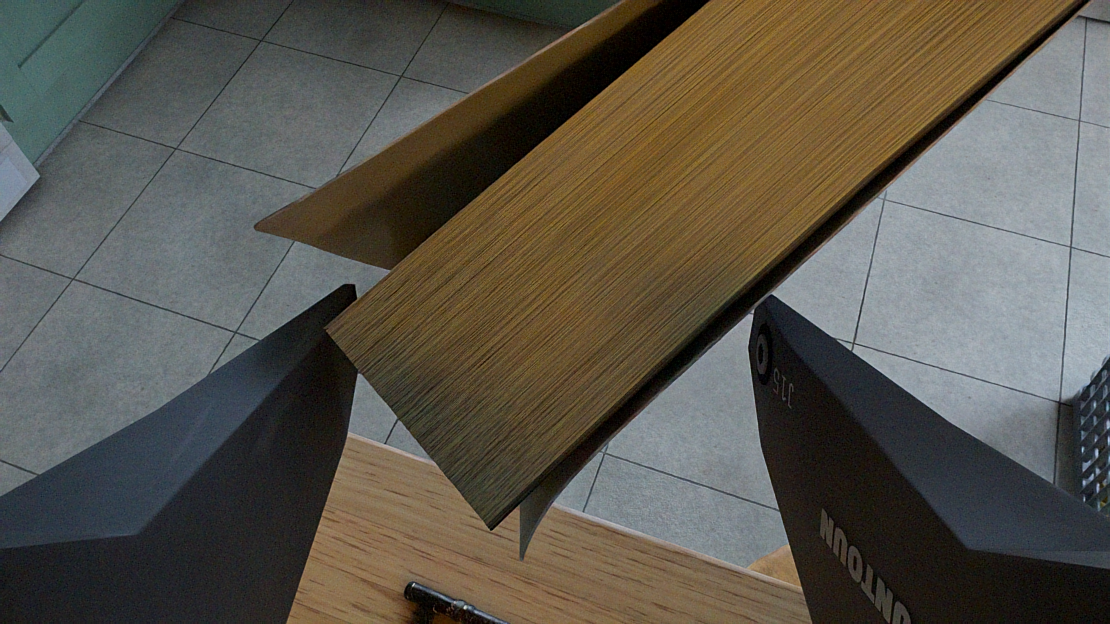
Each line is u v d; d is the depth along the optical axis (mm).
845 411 94
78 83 1759
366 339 105
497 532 386
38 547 62
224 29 1925
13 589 60
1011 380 1449
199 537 84
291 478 104
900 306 1528
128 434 87
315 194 106
